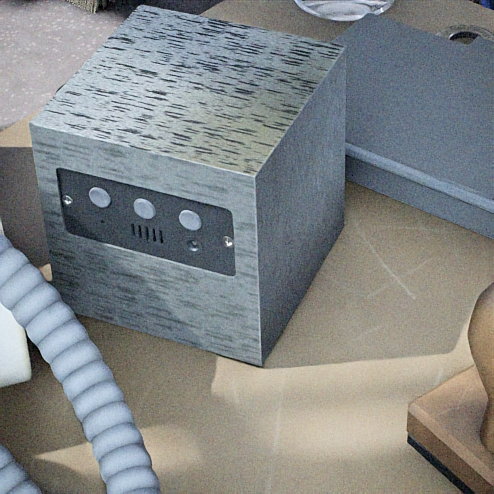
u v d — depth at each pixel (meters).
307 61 0.406
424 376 0.406
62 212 0.405
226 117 0.386
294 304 0.425
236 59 0.408
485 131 0.466
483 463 0.359
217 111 0.388
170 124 0.384
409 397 0.399
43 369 0.413
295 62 0.406
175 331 0.415
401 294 0.433
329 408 0.397
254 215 0.374
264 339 0.405
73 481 0.380
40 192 0.402
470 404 0.375
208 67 0.405
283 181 0.388
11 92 2.250
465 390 0.379
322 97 0.403
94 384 0.340
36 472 0.382
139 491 0.328
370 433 0.390
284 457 0.384
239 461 0.383
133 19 0.428
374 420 0.393
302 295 0.430
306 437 0.389
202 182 0.374
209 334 0.410
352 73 0.495
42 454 0.387
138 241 0.399
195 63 0.407
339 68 0.411
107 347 0.419
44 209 0.406
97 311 0.424
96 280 0.416
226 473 0.380
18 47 2.354
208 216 0.382
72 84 0.401
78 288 0.421
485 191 0.442
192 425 0.394
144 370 0.411
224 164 0.370
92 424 0.337
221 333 0.407
